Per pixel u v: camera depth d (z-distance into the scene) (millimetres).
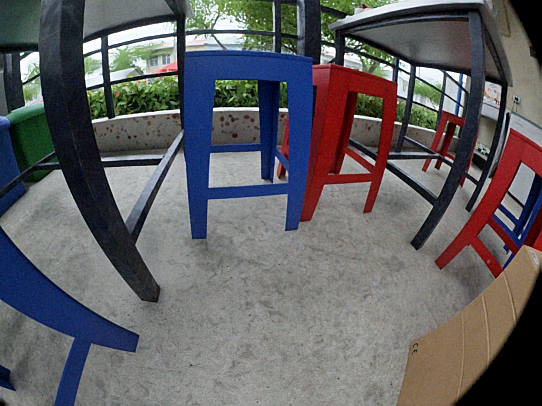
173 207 589
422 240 318
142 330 234
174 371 170
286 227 484
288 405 106
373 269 329
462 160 200
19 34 220
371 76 343
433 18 165
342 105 379
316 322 249
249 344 226
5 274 53
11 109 734
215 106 2210
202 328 255
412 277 265
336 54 709
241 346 223
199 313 284
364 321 220
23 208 480
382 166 451
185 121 342
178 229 500
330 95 369
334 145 421
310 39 723
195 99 327
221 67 306
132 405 87
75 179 154
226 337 240
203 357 201
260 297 317
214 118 1028
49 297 93
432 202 305
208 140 363
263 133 653
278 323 260
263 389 142
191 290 332
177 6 483
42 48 87
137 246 430
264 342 227
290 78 324
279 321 264
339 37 647
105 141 1034
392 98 363
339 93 367
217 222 530
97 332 136
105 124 983
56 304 98
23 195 564
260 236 478
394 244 381
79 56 122
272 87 569
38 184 672
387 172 791
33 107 605
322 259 390
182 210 577
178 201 620
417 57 556
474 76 115
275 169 833
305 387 133
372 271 325
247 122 1051
